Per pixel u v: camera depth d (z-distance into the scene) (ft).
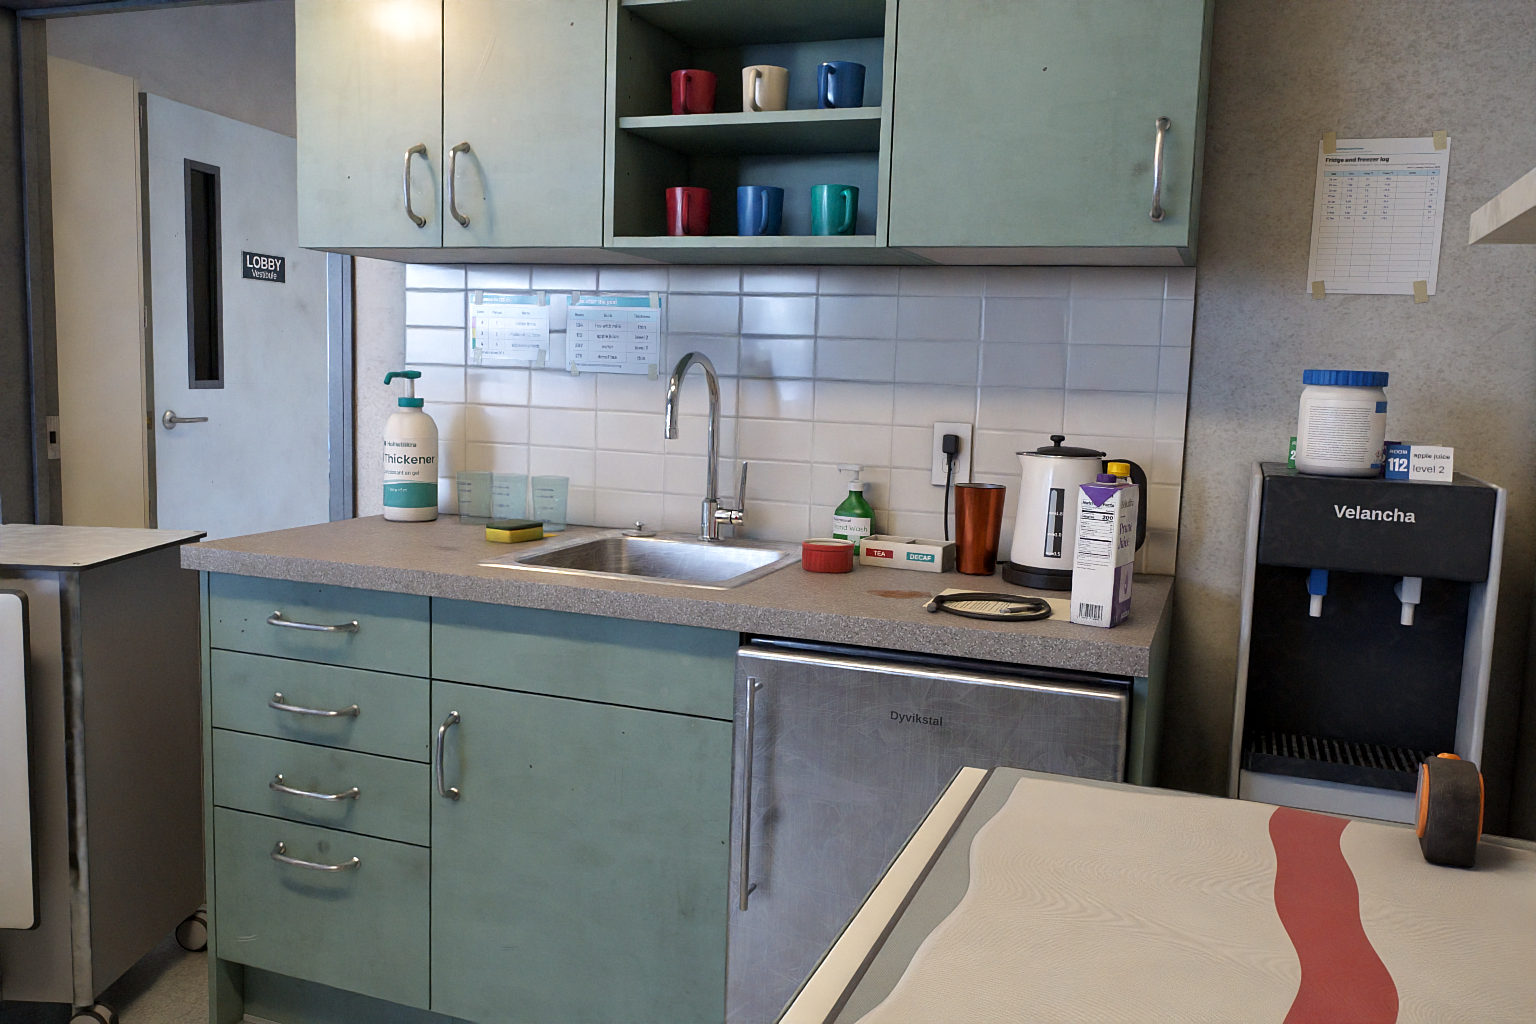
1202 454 6.964
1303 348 6.730
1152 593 6.476
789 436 7.778
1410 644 5.985
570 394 8.292
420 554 6.938
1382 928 2.547
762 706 5.822
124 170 11.535
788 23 7.034
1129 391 7.036
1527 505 6.431
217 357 14.455
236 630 7.068
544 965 6.553
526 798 6.490
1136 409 7.032
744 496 7.694
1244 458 6.889
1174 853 2.912
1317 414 5.786
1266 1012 2.192
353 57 7.386
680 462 8.058
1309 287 6.687
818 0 6.573
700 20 7.033
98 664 7.147
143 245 13.302
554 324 8.283
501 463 8.533
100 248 11.355
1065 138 6.010
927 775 5.572
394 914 6.869
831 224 6.763
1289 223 6.694
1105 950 2.408
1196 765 7.141
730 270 7.808
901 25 6.233
